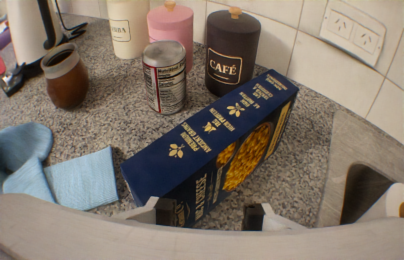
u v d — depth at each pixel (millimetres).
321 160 314
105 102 381
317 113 378
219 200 262
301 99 400
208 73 379
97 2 602
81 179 275
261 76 256
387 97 320
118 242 62
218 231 75
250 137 215
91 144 323
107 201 260
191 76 428
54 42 411
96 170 283
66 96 327
